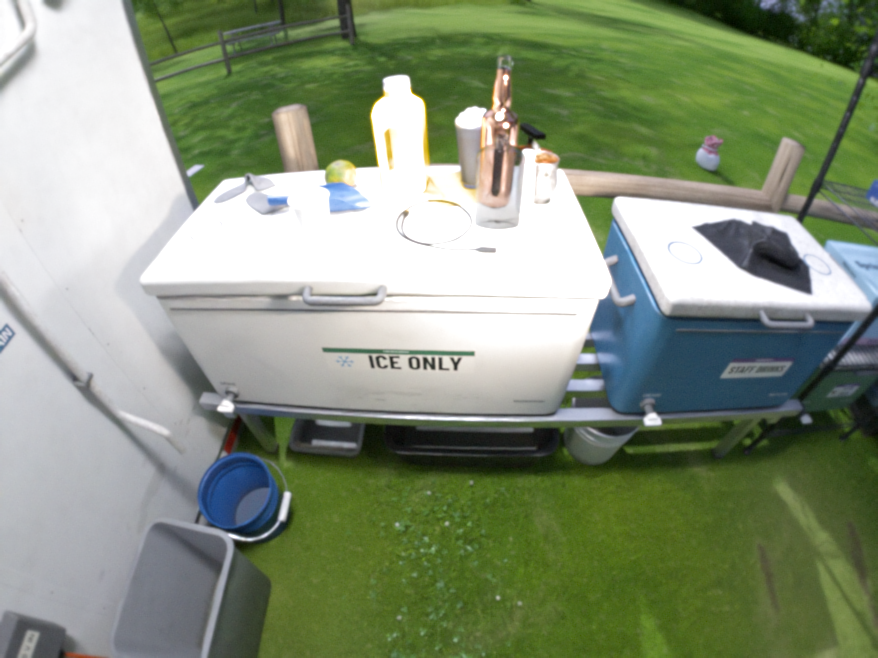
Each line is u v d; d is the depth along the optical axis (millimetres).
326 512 1240
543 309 736
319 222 746
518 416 1010
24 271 570
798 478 1137
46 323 629
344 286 726
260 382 984
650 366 836
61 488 635
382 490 1291
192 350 916
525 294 709
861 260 875
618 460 1304
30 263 583
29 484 557
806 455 1193
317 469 1352
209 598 1005
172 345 1061
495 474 1312
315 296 767
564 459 1329
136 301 907
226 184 1036
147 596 772
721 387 877
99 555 706
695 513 1128
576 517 1180
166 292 768
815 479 1117
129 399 876
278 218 869
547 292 701
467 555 1125
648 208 915
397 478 1321
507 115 693
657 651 852
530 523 1182
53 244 636
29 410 579
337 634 967
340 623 990
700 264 754
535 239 758
